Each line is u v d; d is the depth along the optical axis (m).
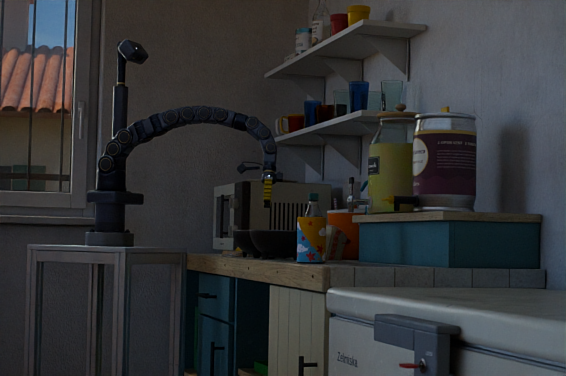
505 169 2.652
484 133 2.771
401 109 2.849
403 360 1.771
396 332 1.691
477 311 1.518
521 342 1.381
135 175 4.080
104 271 4.026
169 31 4.147
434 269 2.350
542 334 1.330
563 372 1.287
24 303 3.928
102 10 4.113
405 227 2.640
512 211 2.609
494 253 2.429
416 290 2.078
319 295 2.305
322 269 2.266
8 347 3.903
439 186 2.492
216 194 4.029
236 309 3.124
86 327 3.995
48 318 3.953
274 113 4.266
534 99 2.523
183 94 4.153
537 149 2.501
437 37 3.082
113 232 3.354
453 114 2.501
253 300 3.141
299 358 2.291
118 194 3.354
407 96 3.286
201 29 4.188
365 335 1.949
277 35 4.285
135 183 4.079
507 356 1.443
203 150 4.168
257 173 4.232
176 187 4.128
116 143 3.381
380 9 3.538
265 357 3.144
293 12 4.311
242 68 4.233
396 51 3.271
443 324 1.576
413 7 3.264
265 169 3.293
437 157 2.498
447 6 3.022
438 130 2.501
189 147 4.151
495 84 2.720
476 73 2.828
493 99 2.728
